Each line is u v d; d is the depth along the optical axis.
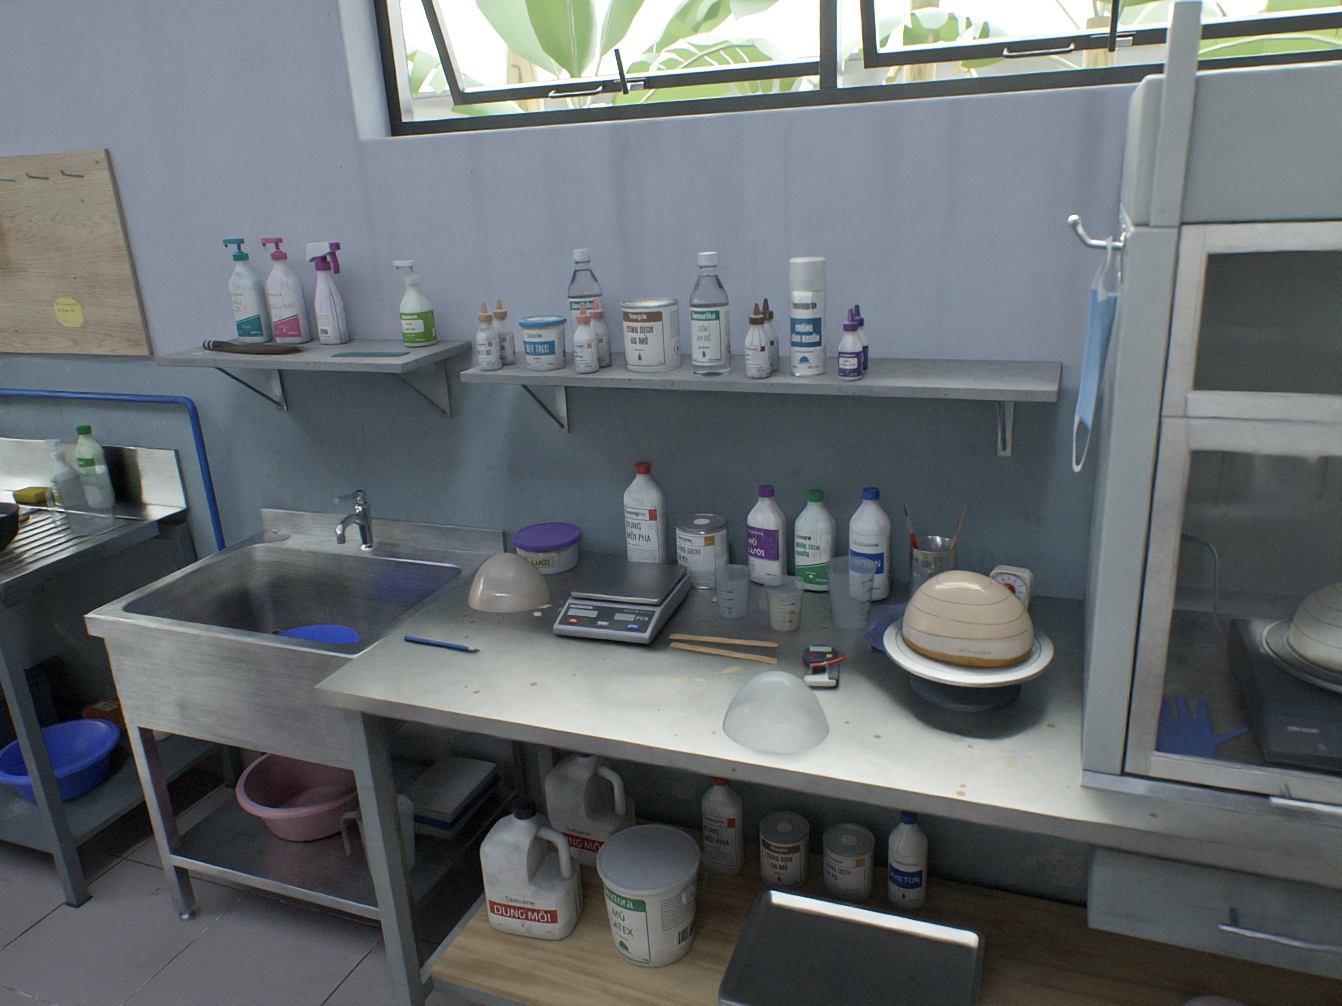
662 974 1.958
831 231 1.863
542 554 2.131
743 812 2.366
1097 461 1.739
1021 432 1.854
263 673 2.011
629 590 1.899
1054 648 1.721
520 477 2.293
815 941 1.979
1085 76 1.739
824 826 2.294
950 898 2.115
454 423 2.312
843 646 1.768
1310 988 1.846
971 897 2.115
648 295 2.037
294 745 2.046
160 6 2.242
